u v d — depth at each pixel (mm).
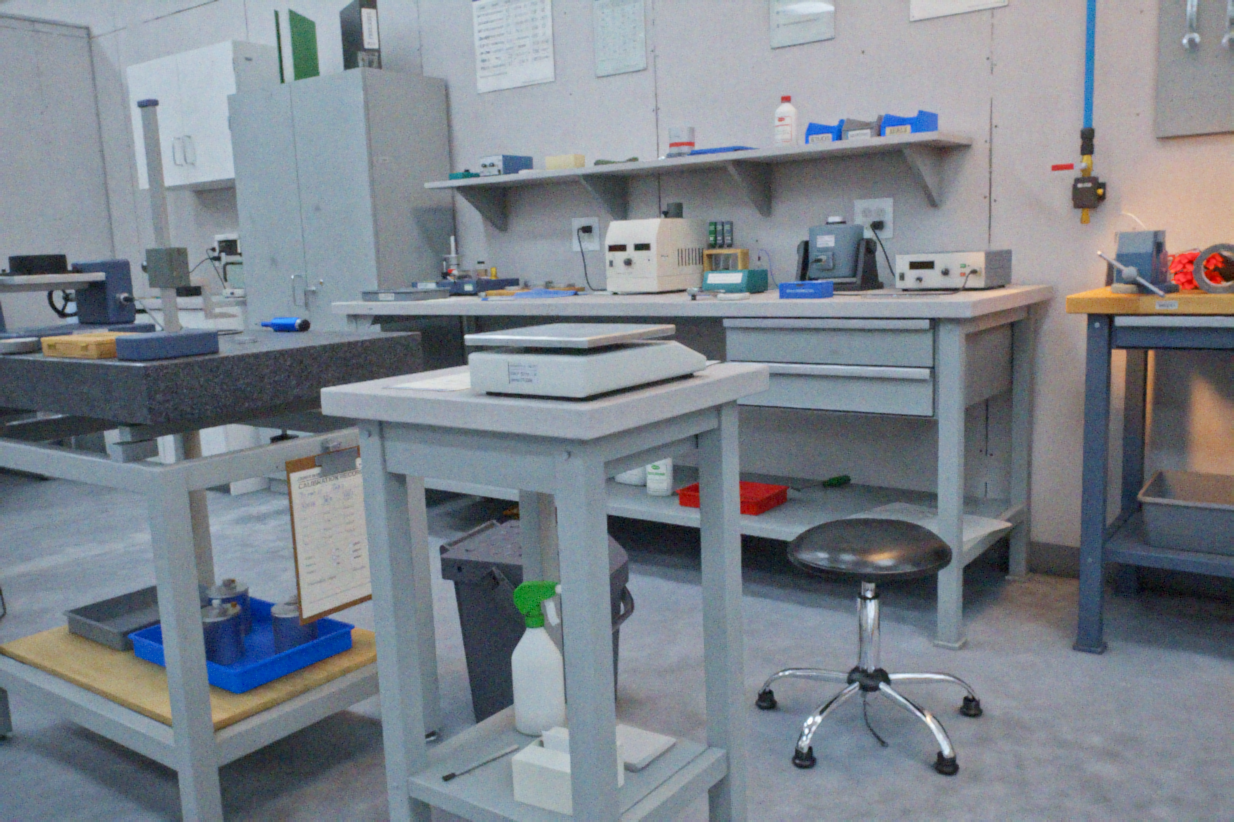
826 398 2812
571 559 1412
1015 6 3069
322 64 4896
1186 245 2900
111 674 2164
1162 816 1894
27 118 5802
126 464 1824
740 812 1787
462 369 1817
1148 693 2396
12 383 2002
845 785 2046
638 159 3832
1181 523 2580
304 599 1974
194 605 1821
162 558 1787
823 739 2239
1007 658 2626
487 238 4444
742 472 3780
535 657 1801
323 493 1995
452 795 1641
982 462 3329
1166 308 2396
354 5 4321
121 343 1800
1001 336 3035
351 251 4263
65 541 4143
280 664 2107
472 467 1510
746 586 3261
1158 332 2446
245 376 1862
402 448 1594
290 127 4374
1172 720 2260
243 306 4821
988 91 3149
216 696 2032
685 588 3265
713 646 1738
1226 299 2323
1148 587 3087
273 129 4442
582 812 1471
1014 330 3106
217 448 4823
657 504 3360
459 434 1516
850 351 2751
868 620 2238
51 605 3353
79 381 1846
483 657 2300
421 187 4358
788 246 3617
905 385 2675
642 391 1443
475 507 4426
